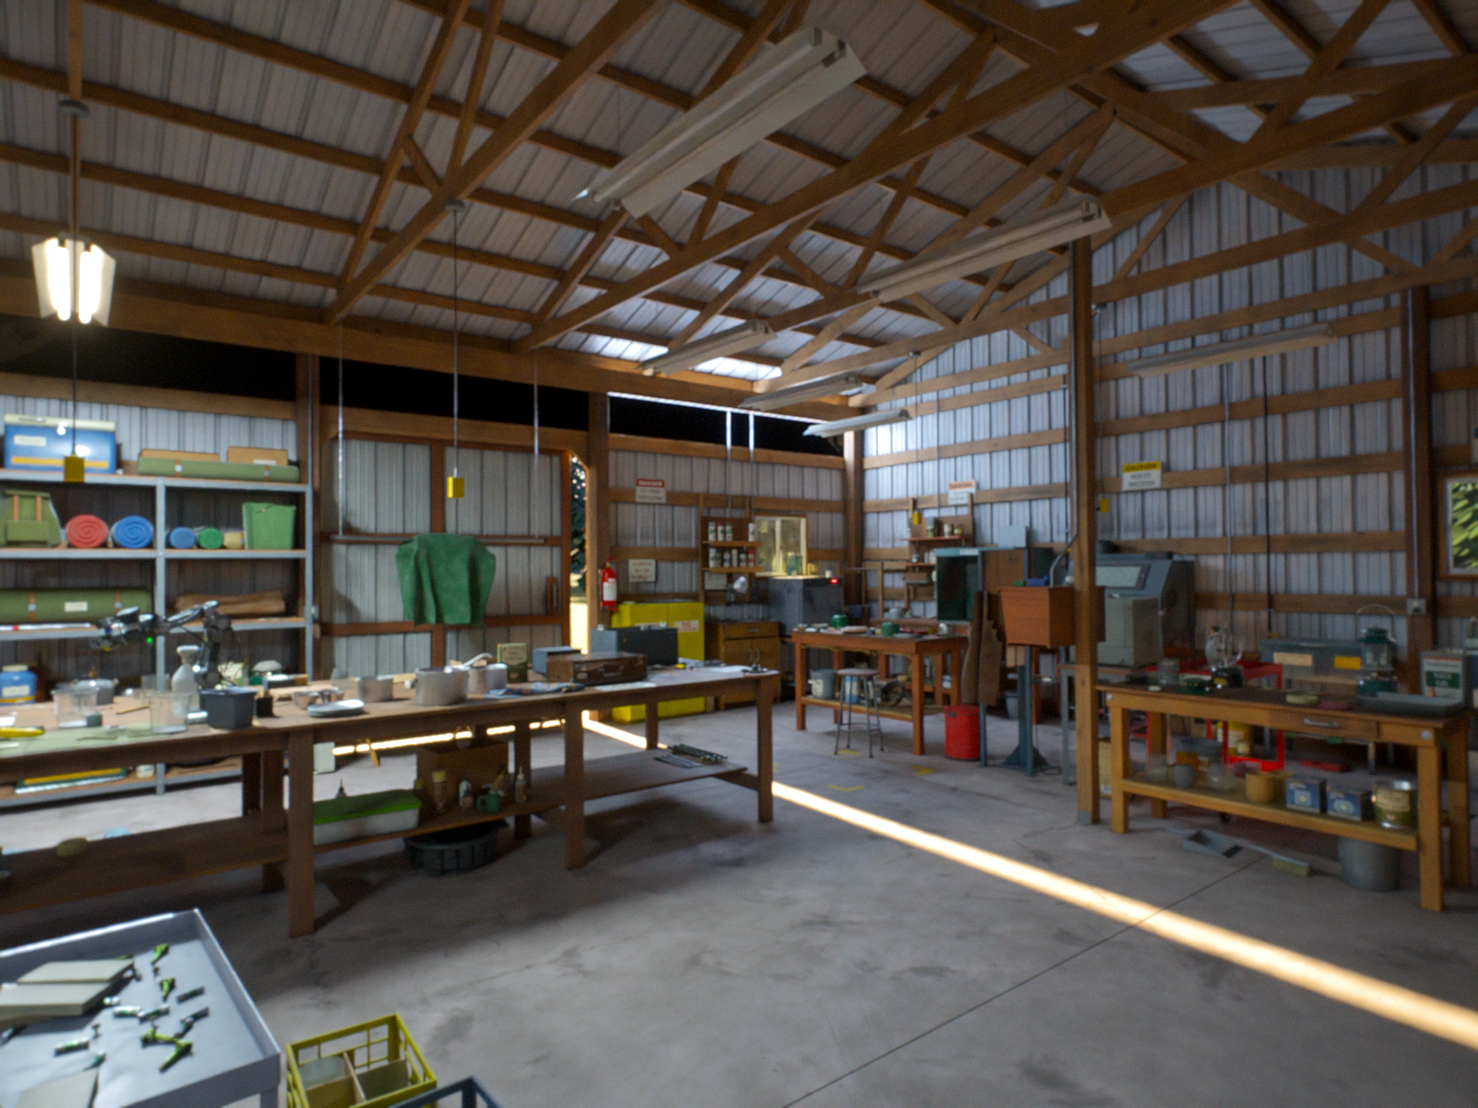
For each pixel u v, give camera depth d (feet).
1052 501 27.641
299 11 14.700
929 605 31.528
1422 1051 8.348
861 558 33.995
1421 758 11.831
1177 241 24.465
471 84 14.016
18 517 17.370
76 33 10.026
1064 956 10.448
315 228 19.222
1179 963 10.236
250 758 14.410
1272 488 22.510
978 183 23.066
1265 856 13.966
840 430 28.046
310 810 11.315
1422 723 11.619
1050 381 27.502
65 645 19.186
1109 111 20.551
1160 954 10.477
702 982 9.875
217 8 14.352
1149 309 25.103
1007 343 28.942
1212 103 18.690
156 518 20.125
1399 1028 8.764
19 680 17.286
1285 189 17.567
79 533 17.783
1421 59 16.343
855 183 14.253
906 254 25.344
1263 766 17.396
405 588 21.700
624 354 27.762
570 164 19.348
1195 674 15.949
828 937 11.046
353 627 22.999
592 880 13.151
